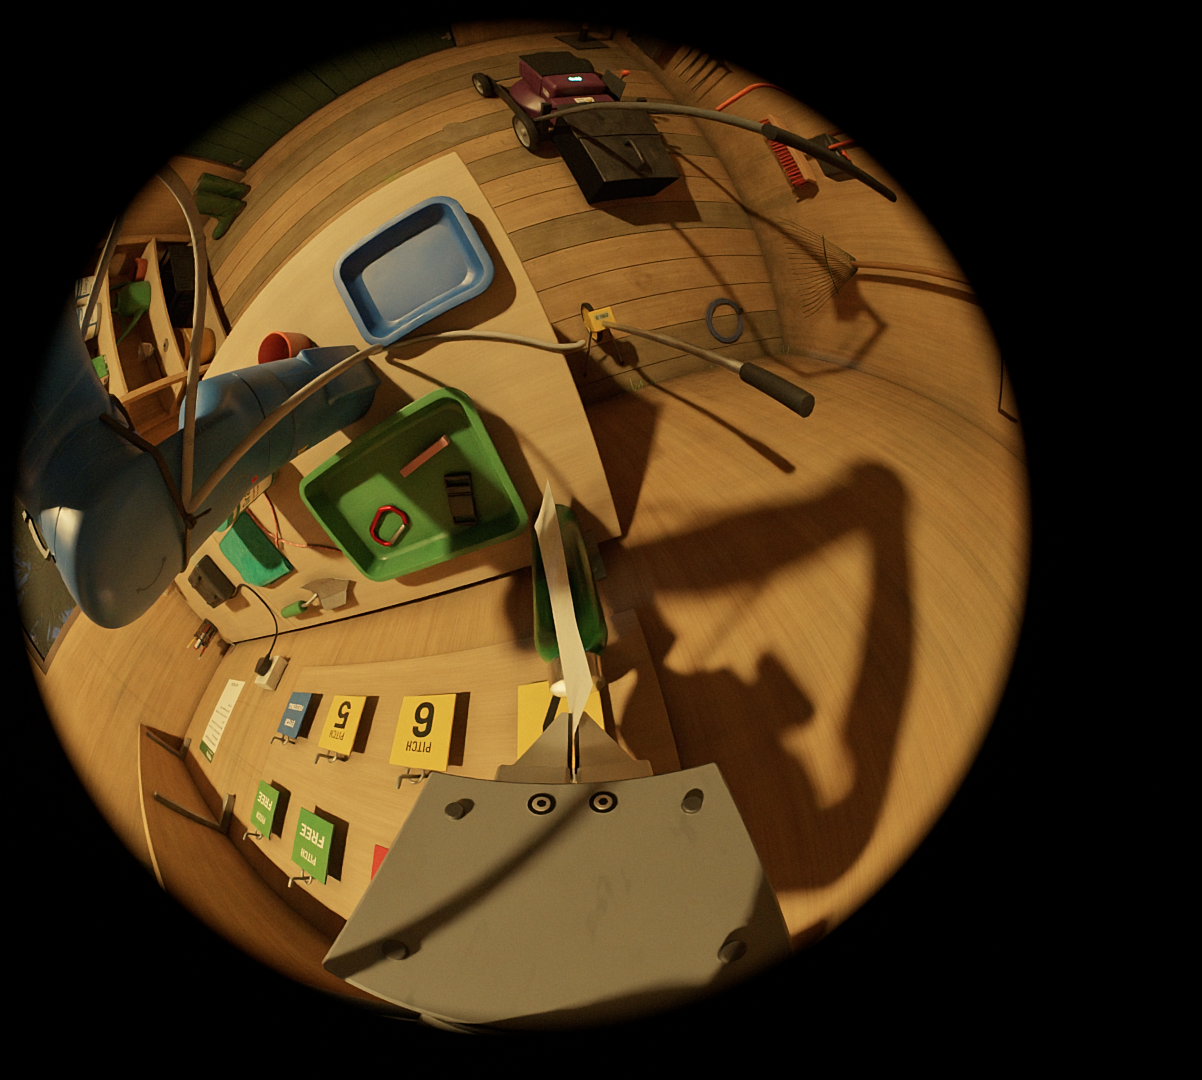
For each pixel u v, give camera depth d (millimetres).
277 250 564
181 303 401
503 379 278
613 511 371
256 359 231
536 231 691
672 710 206
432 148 399
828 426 369
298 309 207
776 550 270
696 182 435
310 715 333
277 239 525
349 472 332
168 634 488
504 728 245
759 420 503
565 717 117
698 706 196
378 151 356
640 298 841
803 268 410
